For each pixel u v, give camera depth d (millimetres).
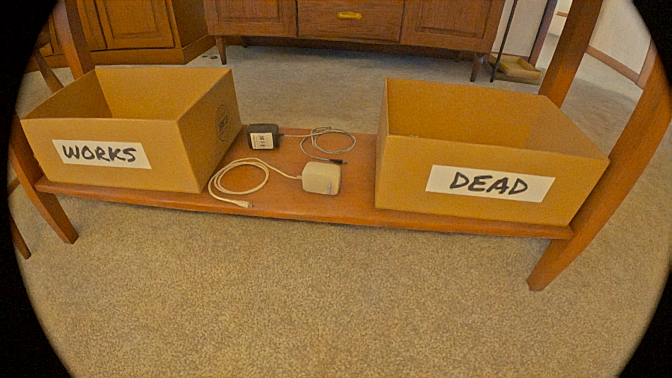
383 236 729
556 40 3018
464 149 429
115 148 471
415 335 539
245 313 559
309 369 485
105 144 466
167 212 753
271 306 572
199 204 509
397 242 714
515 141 679
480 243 722
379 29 1464
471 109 642
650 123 342
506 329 550
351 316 567
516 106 625
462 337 538
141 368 456
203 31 1832
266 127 632
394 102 652
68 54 597
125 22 1506
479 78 1700
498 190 470
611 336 524
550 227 502
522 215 498
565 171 432
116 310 533
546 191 460
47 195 558
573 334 535
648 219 811
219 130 593
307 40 1964
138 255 640
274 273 630
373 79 1572
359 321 558
